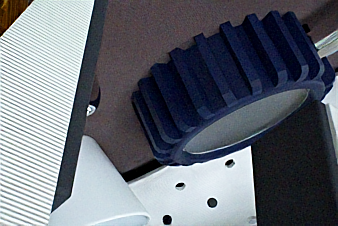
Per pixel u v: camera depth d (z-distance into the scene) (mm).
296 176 73
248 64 211
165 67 229
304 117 77
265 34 218
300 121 77
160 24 200
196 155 269
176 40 216
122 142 301
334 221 64
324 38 230
